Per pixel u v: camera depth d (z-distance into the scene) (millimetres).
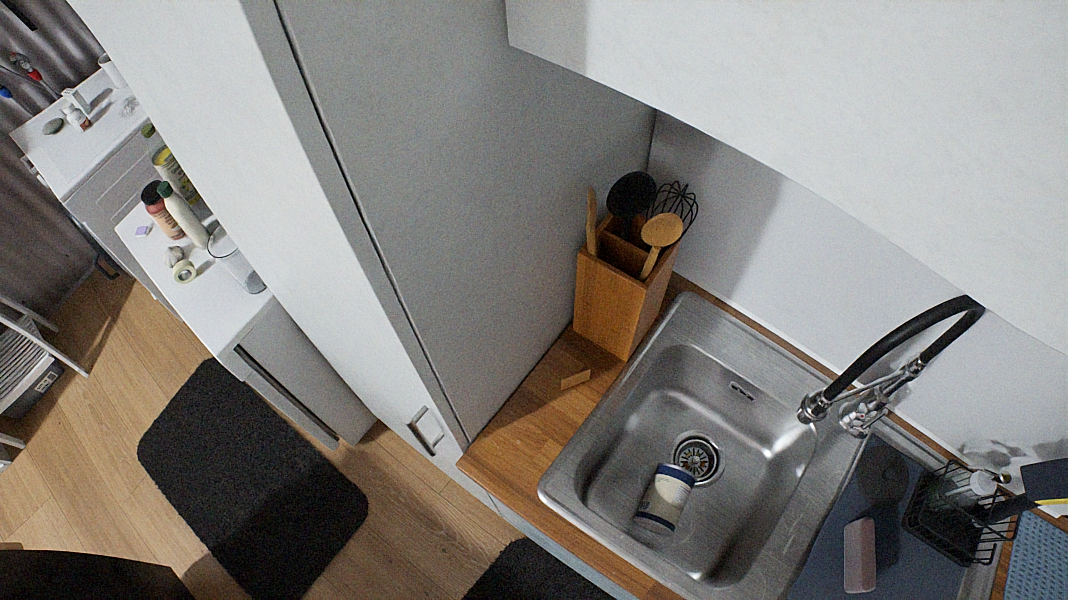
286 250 596
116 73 1524
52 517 1673
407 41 326
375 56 313
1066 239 219
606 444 973
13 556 975
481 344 707
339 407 1582
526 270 698
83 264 2191
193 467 1769
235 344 1086
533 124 516
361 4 279
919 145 245
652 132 815
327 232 415
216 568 1600
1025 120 197
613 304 823
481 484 860
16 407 1844
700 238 919
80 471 1764
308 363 1346
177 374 1964
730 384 955
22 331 1654
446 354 636
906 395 818
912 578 719
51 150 1455
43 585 970
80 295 2186
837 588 729
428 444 833
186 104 433
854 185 297
